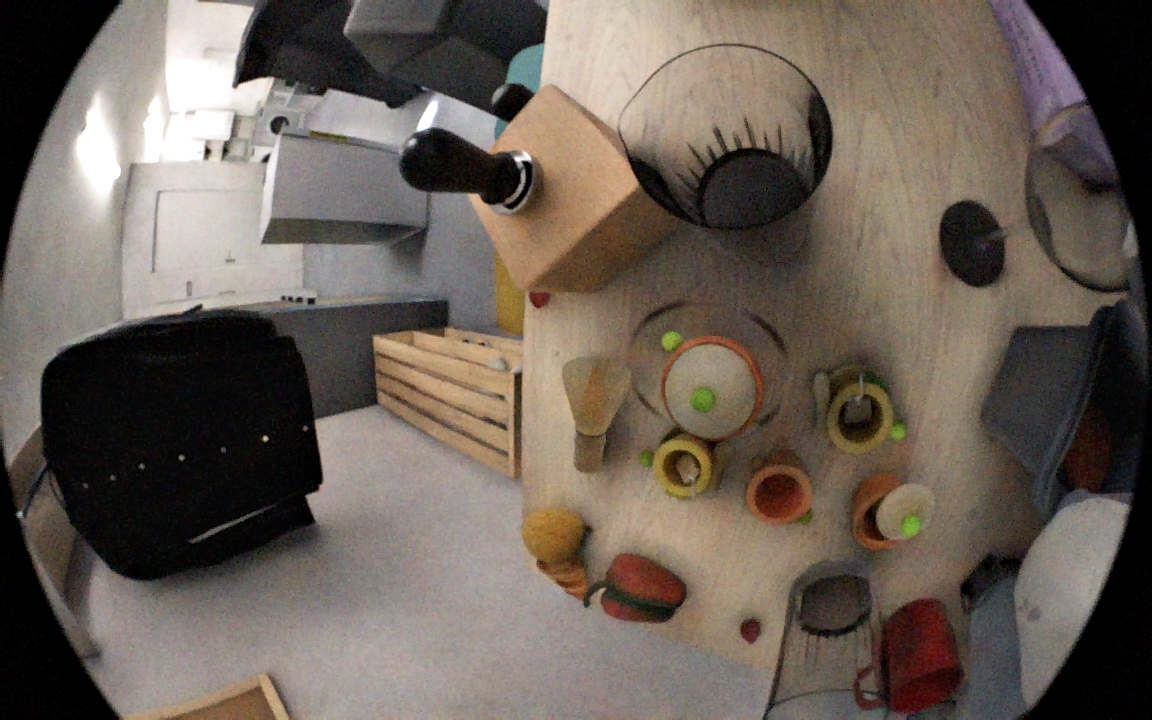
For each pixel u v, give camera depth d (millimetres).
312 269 3158
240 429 441
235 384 427
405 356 1149
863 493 194
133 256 1483
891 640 161
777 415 256
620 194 195
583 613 507
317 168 1123
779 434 257
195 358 369
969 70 83
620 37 267
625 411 339
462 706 304
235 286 2691
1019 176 86
